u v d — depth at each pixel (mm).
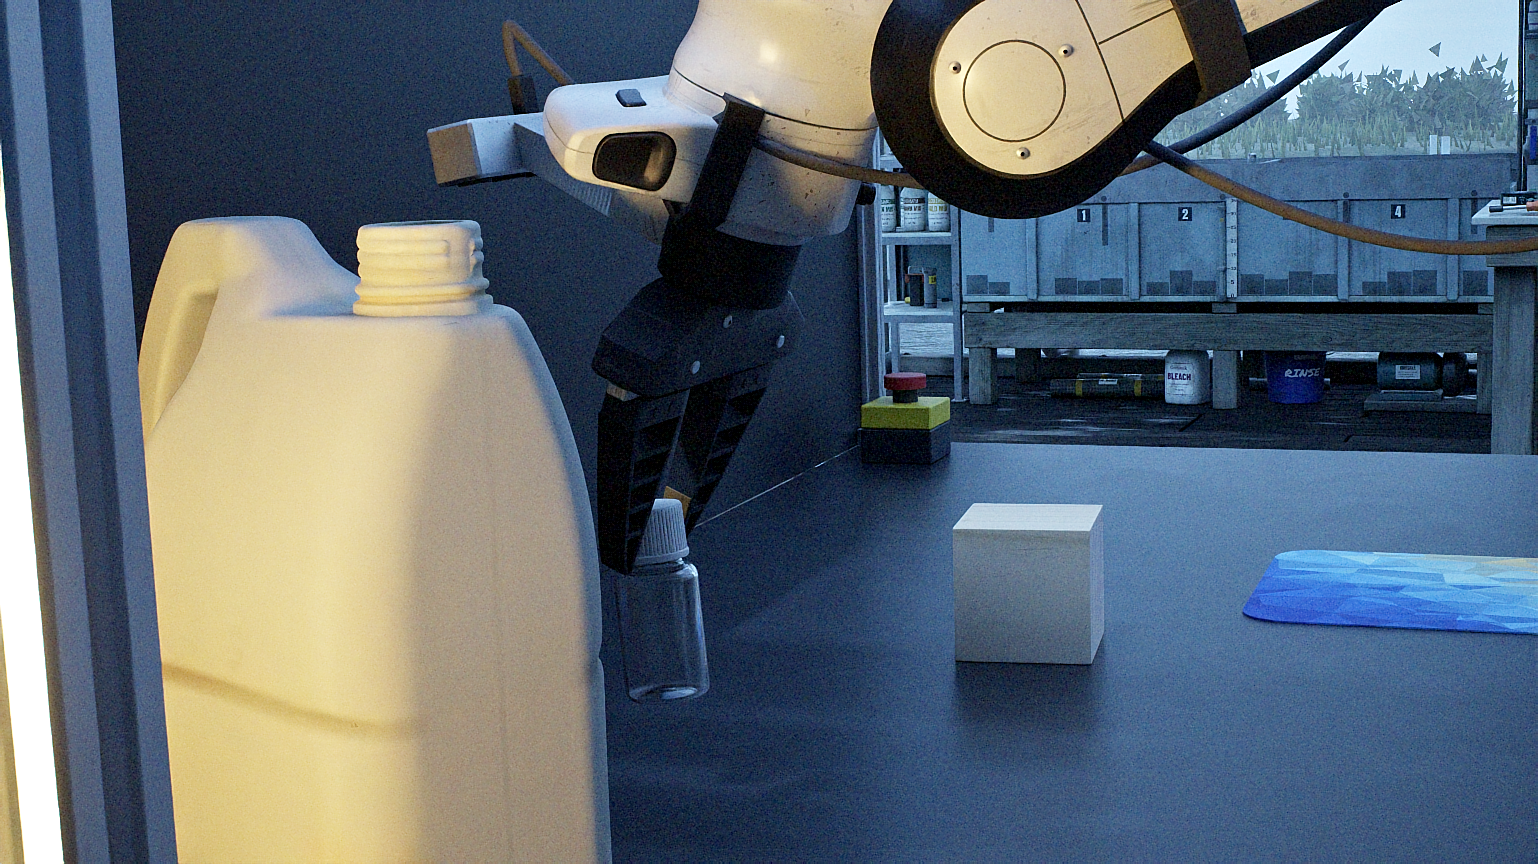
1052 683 1187
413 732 604
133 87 1009
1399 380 7614
